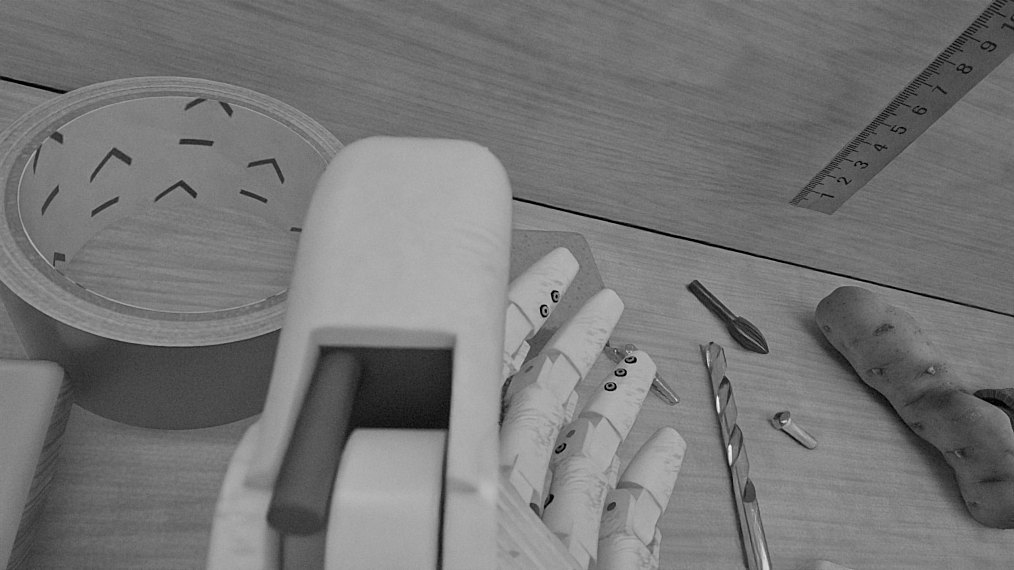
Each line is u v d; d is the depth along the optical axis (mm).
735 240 353
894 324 305
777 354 321
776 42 251
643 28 243
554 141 287
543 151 291
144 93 199
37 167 175
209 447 193
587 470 147
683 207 328
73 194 199
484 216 53
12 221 157
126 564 168
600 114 276
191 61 243
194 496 183
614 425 163
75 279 209
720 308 316
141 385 168
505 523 75
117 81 197
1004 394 340
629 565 140
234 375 175
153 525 175
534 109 271
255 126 217
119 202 222
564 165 299
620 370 175
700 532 240
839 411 312
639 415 263
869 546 267
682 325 307
